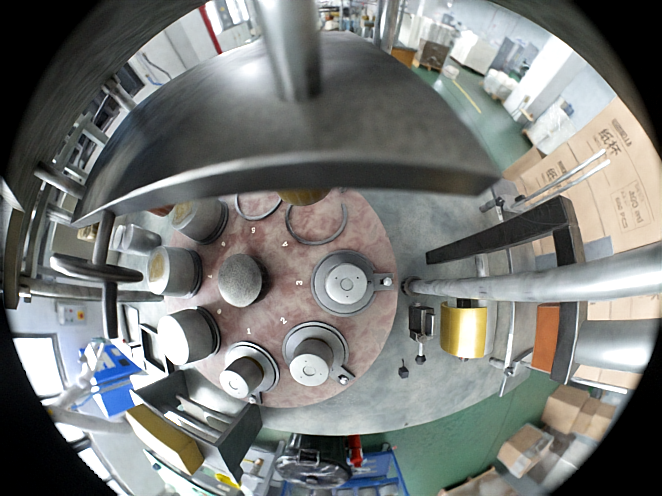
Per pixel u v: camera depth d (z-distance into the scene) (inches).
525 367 7.81
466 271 17.68
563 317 2.59
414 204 20.10
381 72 2.92
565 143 8.51
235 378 9.04
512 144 67.84
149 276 10.37
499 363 11.93
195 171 2.15
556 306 3.37
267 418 12.84
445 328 10.44
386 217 19.66
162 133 2.68
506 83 67.36
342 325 13.56
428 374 14.44
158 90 4.65
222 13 44.76
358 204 16.49
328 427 12.66
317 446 20.41
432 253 16.72
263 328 13.45
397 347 15.68
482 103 80.29
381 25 4.74
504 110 82.60
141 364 12.55
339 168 2.37
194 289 13.99
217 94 2.91
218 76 3.41
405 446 29.25
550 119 41.21
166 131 2.67
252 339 13.12
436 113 2.46
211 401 12.91
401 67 3.11
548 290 2.77
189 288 13.01
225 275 12.83
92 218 2.63
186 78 4.13
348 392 14.28
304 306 14.03
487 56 77.94
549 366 2.46
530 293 3.60
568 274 2.05
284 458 15.87
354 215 16.19
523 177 20.56
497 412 27.86
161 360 13.92
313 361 9.67
